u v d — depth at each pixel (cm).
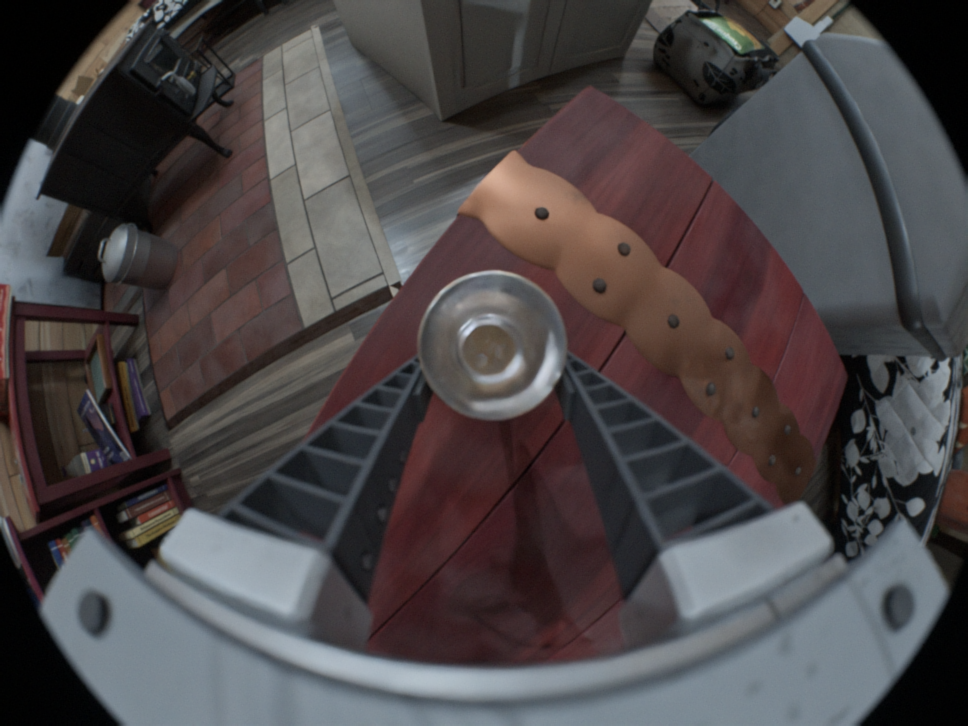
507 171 16.6
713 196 17.0
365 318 68.2
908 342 12.5
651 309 17.1
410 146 66.6
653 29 64.9
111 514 45.5
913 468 25.1
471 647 18.0
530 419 17.4
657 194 17.0
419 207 67.4
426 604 17.8
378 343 17.0
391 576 17.6
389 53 52.9
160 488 57.9
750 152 26.9
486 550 17.6
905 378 30.2
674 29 45.6
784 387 17.7
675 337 17.2
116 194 36.7
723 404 17.5
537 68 60.8
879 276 11.8
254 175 64.4
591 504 17.7
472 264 16.9
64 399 36.3
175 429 68.0
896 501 30.6
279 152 64.3
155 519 50.5
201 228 64.5
